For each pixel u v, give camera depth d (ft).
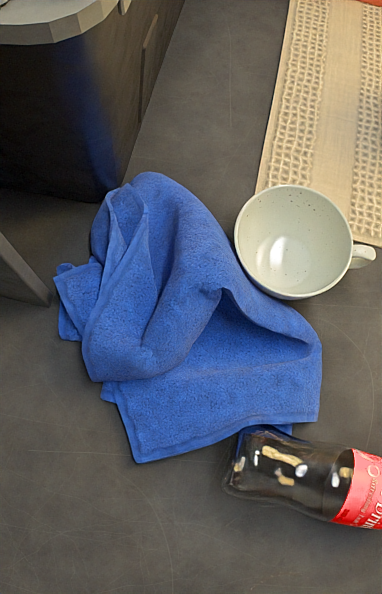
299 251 1.417
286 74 1.606
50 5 0.550
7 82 0.837
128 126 1.279
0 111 0.962
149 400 1.292
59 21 0.549
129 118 1.256
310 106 1.572
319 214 1.335
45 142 1.087
